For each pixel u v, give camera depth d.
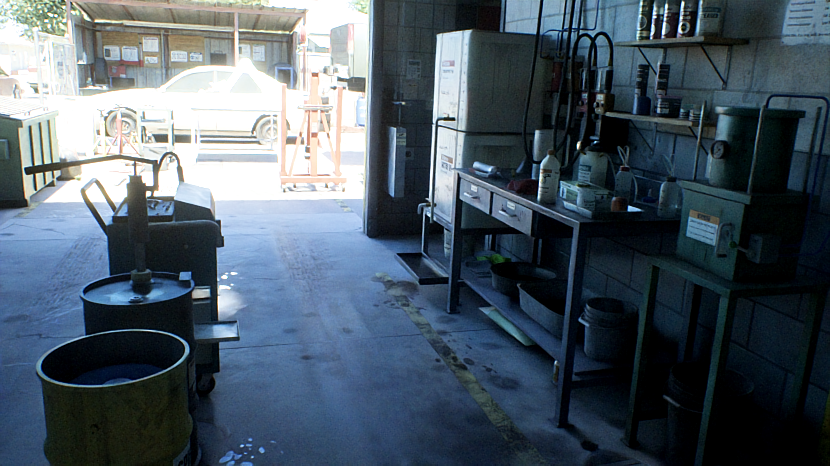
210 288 2.806
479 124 4.048
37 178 6.724
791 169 2.453
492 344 3.658
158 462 1.690
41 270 4.584
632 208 2.767
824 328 2.337
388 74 5.710
